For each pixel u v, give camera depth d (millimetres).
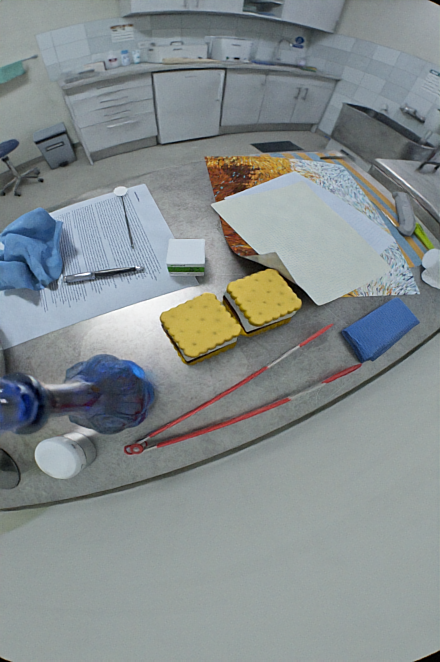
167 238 374
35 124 1182
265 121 1663
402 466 122
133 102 1104
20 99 842
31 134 1266
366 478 132
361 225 407
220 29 653
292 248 378
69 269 352
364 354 320
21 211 1419
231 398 309
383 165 490
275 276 308
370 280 369
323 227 396
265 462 244
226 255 370
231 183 423
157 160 1605
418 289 375
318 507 124
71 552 123
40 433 279
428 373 252
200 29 634
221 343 281
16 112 953
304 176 444
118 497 263
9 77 533
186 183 419
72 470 218
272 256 288
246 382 294
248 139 1774
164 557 110
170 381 312
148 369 315
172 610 50
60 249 363
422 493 85
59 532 168
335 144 1526
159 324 333
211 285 354
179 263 314
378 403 258
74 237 371
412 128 1055
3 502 232
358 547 69
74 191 1479
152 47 704
